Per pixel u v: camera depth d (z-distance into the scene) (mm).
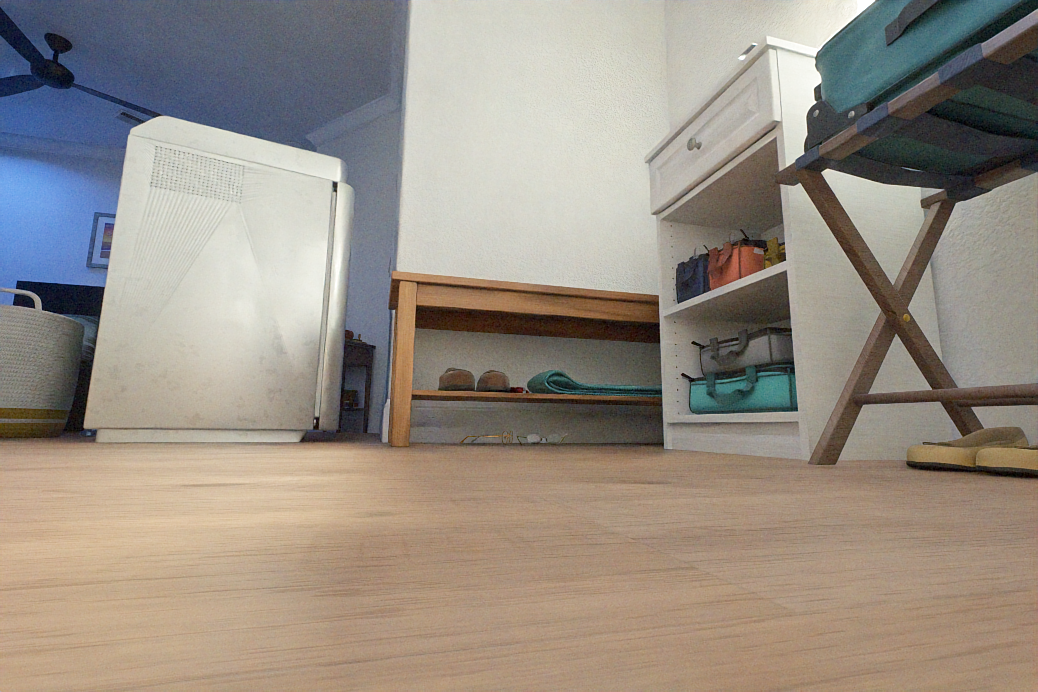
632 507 352
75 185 4643
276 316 1580
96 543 231
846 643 132
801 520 310
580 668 116
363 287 3842
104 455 843
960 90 667
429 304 1371
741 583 182
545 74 2035
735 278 1192
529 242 1899
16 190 4510
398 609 152
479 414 1730
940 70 654
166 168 1496
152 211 1464
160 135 1514
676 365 1413
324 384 1619
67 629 135
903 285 921
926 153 867
